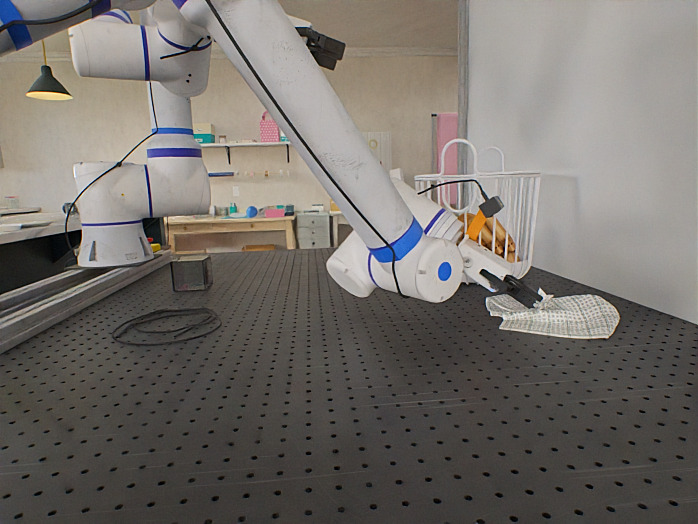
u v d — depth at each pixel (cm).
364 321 79.9
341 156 56.9
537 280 107.6
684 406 47.0
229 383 56.3
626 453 39.4
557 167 110.6
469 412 47.7
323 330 75.7
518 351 63.6
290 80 51.6
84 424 47.5
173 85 89.9
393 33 460.9
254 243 539.8
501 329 73.2
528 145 124.5
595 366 57.7
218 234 534.9
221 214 519.4
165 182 127.1
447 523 32.2
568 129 105.2
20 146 502.3
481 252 78.4
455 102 527.9
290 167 527.3
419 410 48.0
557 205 111.4
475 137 163.2
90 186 119.6
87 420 48.3
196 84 90.9
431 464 38.8
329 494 35.4
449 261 66.8
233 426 46.1
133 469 39.5
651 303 81.9
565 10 104.2
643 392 50.4
